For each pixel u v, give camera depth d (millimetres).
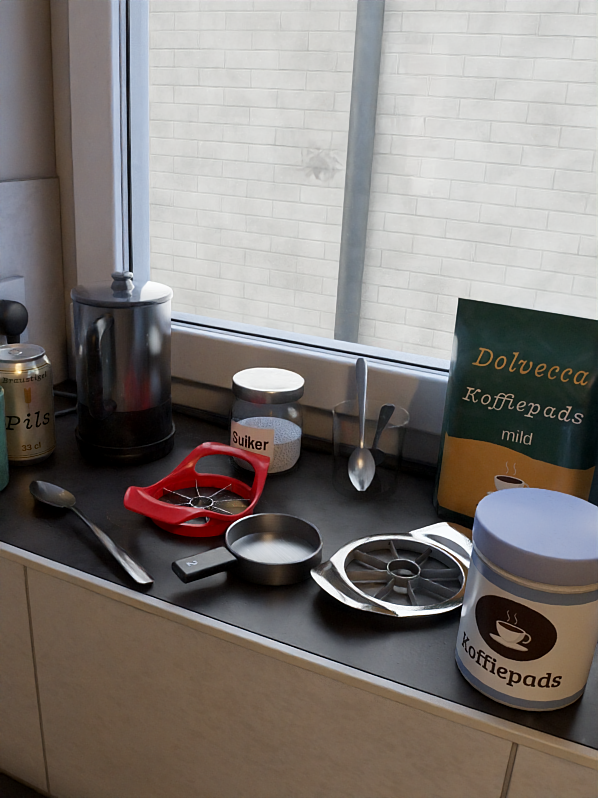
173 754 604
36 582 612
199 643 552
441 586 585
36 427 747
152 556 620
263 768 564
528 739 455
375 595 570
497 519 474
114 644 594
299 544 645
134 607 571
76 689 633
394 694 488
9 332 841
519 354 632
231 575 601
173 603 563
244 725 558
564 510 489
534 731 459
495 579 461
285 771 555
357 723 511
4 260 858
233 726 564
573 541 452
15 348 758
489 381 634
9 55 813
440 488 697
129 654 590
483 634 477
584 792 451
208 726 576
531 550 441
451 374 676
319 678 513
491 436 648
